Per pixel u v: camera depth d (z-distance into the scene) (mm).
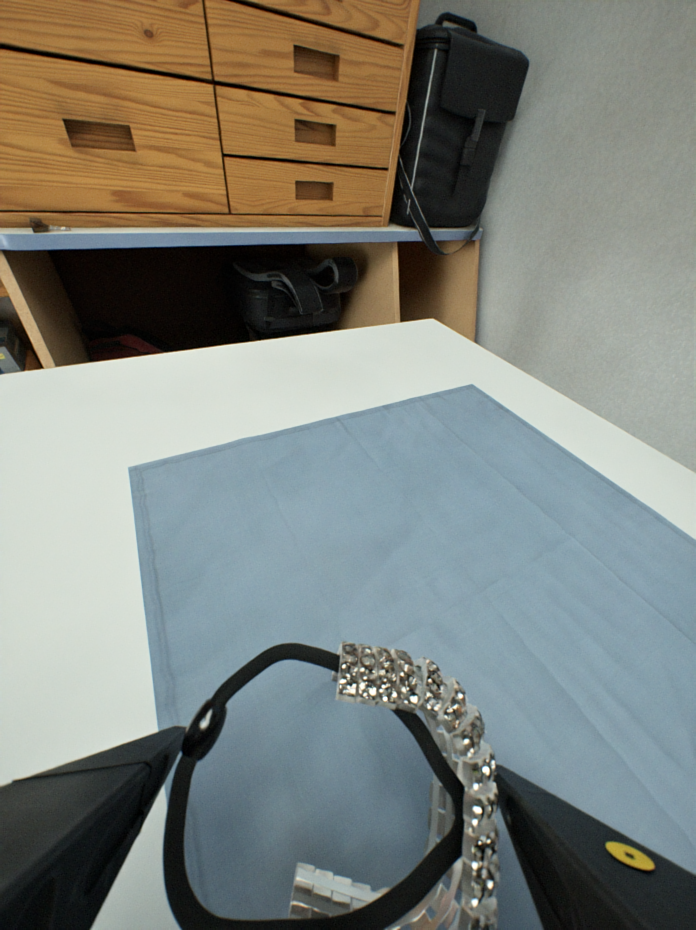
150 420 273
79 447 244
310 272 983
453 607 180
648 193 682
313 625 167
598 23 670
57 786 59
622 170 705
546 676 159
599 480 265
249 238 674
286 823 118
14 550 183
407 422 299
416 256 1194
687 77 596
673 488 266
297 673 151
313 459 254
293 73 586
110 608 166
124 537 194
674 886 52
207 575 181
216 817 118
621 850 59
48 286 779
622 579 200
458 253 1045
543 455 282
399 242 1244
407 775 129
